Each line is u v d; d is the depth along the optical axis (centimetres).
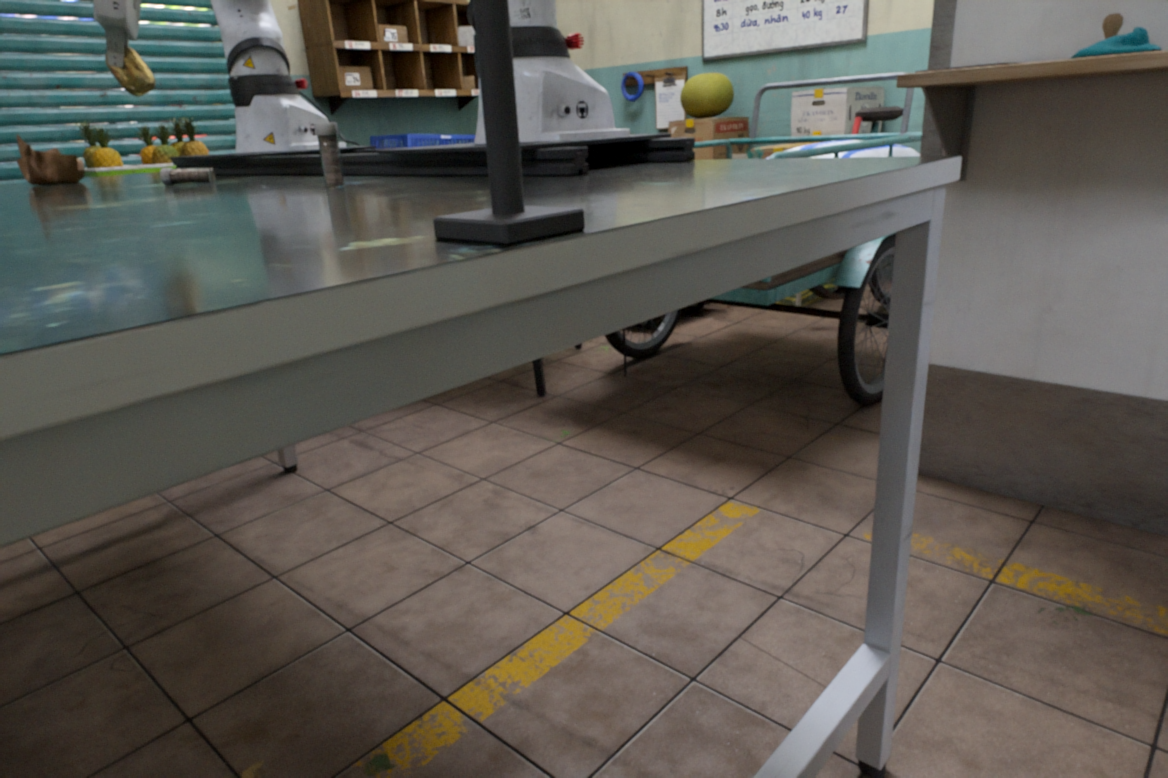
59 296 31.5
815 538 170.8
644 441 227.5
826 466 205.0
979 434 184.4
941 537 168.3
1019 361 174.2
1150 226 151.4
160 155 339.5
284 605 157.5
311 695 131.6
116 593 165.3
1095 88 151.1
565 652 138.4
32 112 341.8
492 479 208.6
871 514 179.4
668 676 131.1
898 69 387.2
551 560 168.1
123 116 367.7
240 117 148.8
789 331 332.8
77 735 125.9
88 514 26.3
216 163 146.8
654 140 104.1
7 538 24.7
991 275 173.1
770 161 92.3
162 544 184.6
